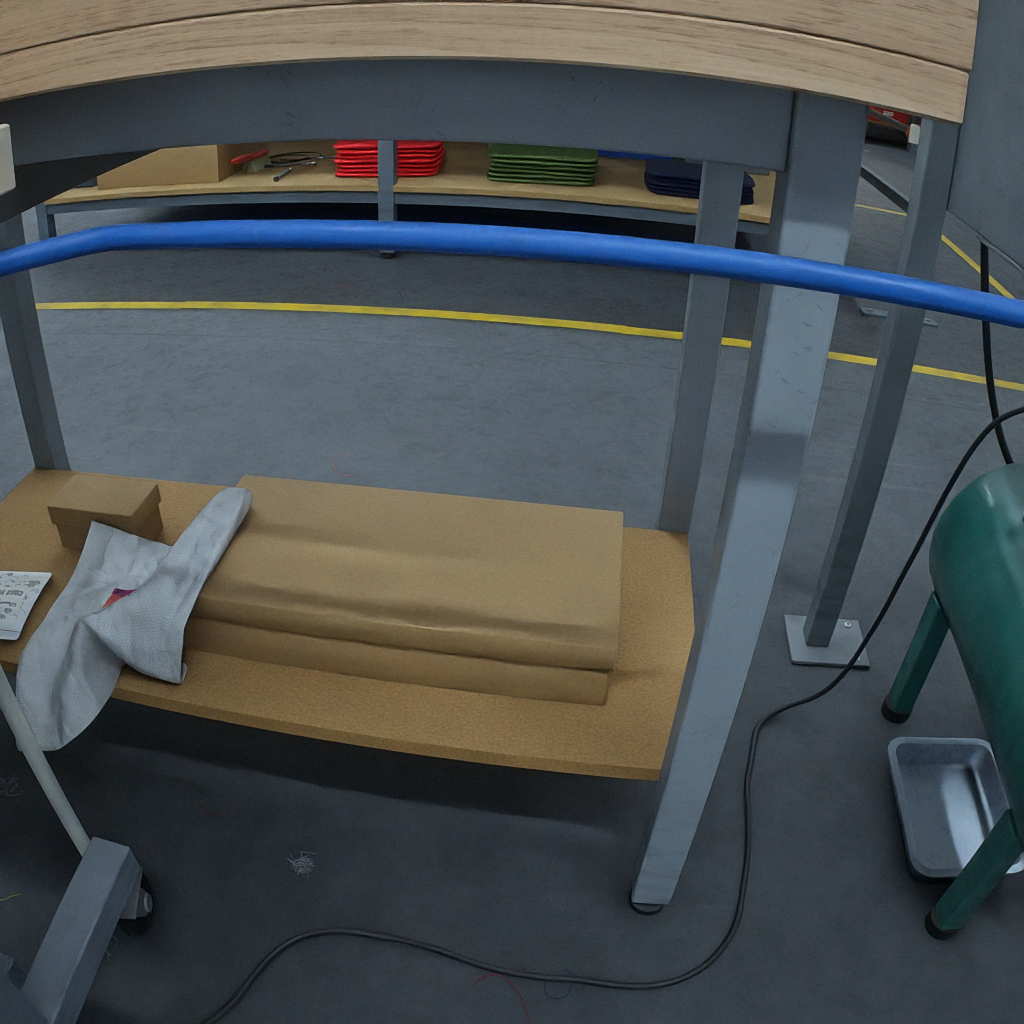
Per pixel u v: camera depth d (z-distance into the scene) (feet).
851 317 7.656
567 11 1.113
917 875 2.681
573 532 2.930
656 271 8.338
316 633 2.575
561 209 7.876
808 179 1.328
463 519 2.969
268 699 2.568
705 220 2.706
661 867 2.474
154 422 5.386
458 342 6.566
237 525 2.806
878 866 2.788
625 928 2.616
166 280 7.867
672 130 1.341
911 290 1.184
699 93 1.296
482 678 2.606
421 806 3.029
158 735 3.206
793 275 1.203
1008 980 2.297
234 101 1.385
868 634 3.237
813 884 2.742
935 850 2.812
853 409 5.948
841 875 2.767
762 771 3.201
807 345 1.503
